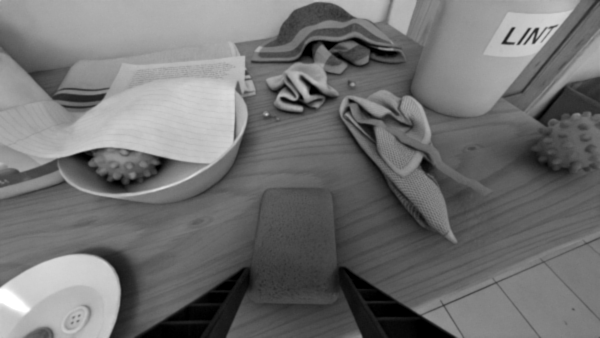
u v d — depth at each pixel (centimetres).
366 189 24.0
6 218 22.4
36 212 22.8
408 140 24.5
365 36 38.6
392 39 47.5
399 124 26.5
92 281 18.0
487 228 21.1
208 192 24.0
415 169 22.4
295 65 33.0
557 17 21.5
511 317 67.0
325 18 42.9
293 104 31.4
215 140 26.6
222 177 24.6
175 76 37.8
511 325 65.8
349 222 21.7
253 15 45.7
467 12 23.4
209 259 19.7
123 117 21.5
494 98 29.0
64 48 40.4
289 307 17.3
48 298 17.6
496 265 19.1
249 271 17.2
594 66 99.9
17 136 18.8
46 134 21.1
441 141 28.4
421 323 10.3
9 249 20.4
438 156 23.3
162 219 22.1
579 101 98.4
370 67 40.2
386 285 18.2
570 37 81.1
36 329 16.2
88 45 41.2
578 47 86.4
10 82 19.4
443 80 28.7
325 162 26.5
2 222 22.1
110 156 20.4
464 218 21.8
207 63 40.5
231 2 43.0
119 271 19.1
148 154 22.2
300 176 25.2
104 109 23.7
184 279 18.7
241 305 17.5
